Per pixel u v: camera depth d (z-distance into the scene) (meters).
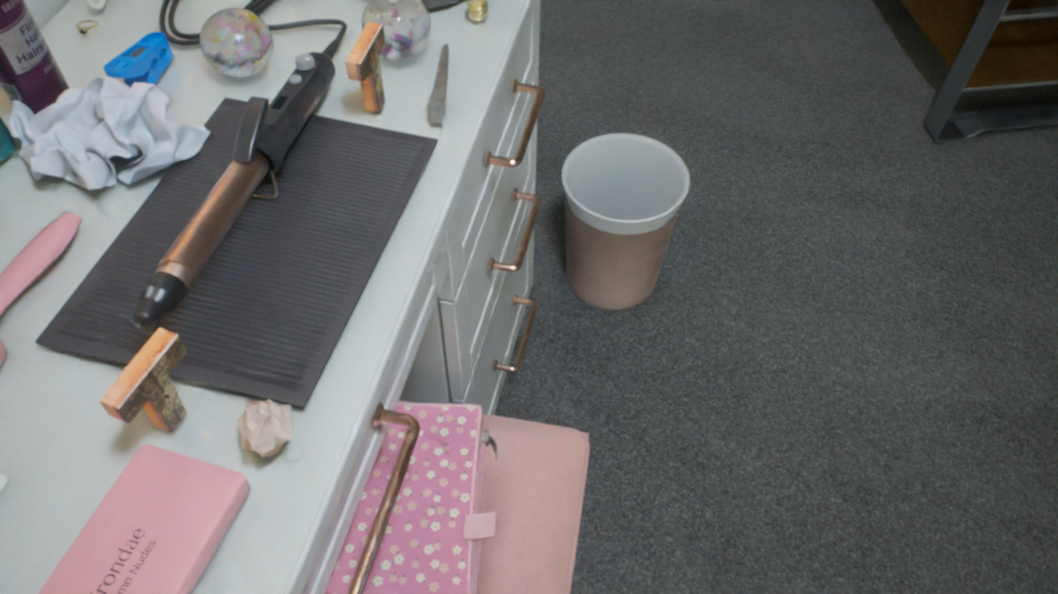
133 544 0.509
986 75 1.762
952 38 1.841
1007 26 1.868
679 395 1.470
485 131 0.874
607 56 2.077
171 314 0.632
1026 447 1.411
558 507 0.864
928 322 1.570
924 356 1.523
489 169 0.945
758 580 1.272
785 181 1.802
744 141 1.882
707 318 1.575
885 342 1.542
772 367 1.507
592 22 2.165
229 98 0.787
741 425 1.434
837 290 1.617
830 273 1.643
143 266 0.660
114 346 0.613
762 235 1.706
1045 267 1.652
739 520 1.330
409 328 0.732
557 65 2.056
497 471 0.885
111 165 0.700
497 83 0.825
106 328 0.624
